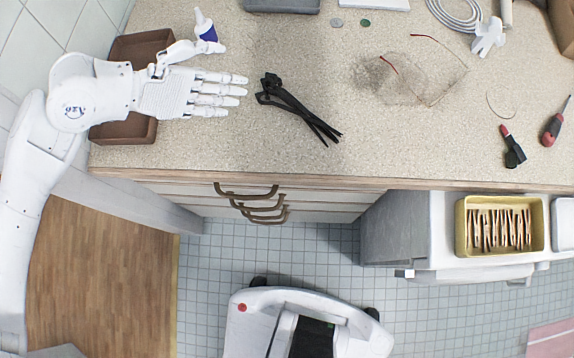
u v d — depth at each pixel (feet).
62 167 1.185
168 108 1.482
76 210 4.842
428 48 2.078
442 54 2.067
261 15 2.152
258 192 2.727
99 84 1.114
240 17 2.153
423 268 2.077
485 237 1.890
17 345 0.935
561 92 2.013
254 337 3.246
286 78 2.025
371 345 3.204
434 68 2.039
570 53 2.024
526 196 1.990
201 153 1.919
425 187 1.905
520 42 2.116
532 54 2.092
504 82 2.021
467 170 1.873
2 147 1.128
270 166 1.894
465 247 1.766
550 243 1.904
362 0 2.133
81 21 1.682
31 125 1.005
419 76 2.023
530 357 4.100
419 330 4.360
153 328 4.405
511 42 2.112
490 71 2.041
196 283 4.576
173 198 3.223
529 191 1.898
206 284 4.573
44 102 1.084
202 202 3.344
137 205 2.741
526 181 1.850
